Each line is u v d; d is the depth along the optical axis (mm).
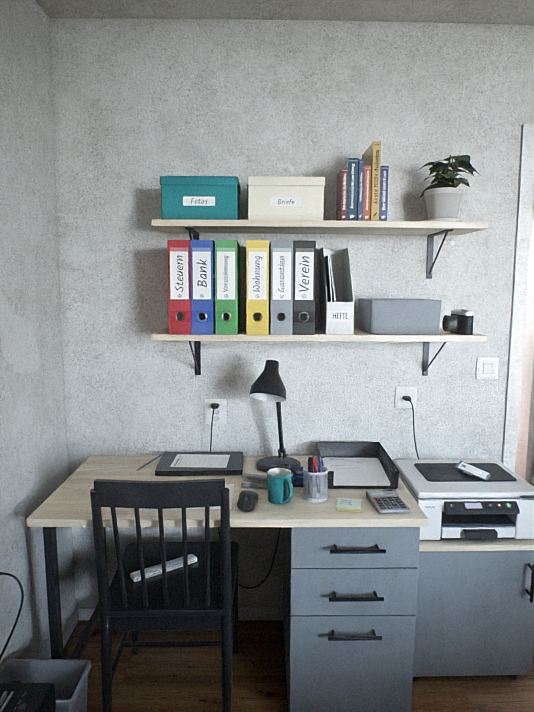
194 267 1774
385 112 2008
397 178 2041
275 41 1969
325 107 2003
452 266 2087
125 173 2024
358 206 1825
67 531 2157
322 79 1989
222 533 1531
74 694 1450
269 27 1963
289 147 2020
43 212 1913
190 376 2130
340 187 1831
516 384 2141
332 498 1724
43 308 1918
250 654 2048
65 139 2005
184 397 2141
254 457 2132
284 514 1601
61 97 1985
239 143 2016
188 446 2168
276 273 1780
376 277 2089
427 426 2170
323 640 1663
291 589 1638
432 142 2025
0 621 1597
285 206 1824
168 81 1983
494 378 2142
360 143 2022
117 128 2002
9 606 1655
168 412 2148
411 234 2049
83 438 2157
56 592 1632
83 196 2033
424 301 1824
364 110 2006
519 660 1858
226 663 1601
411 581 1641
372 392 2149
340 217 1830
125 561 1867
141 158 2018
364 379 2141
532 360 3754
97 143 2008
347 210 1830
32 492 1828
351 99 2000
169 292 1783
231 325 1801
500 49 1983
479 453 2189
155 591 1684
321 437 2170
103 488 1491
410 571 1636
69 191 2030
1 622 1603
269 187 1815
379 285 2093
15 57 1681
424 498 1800
